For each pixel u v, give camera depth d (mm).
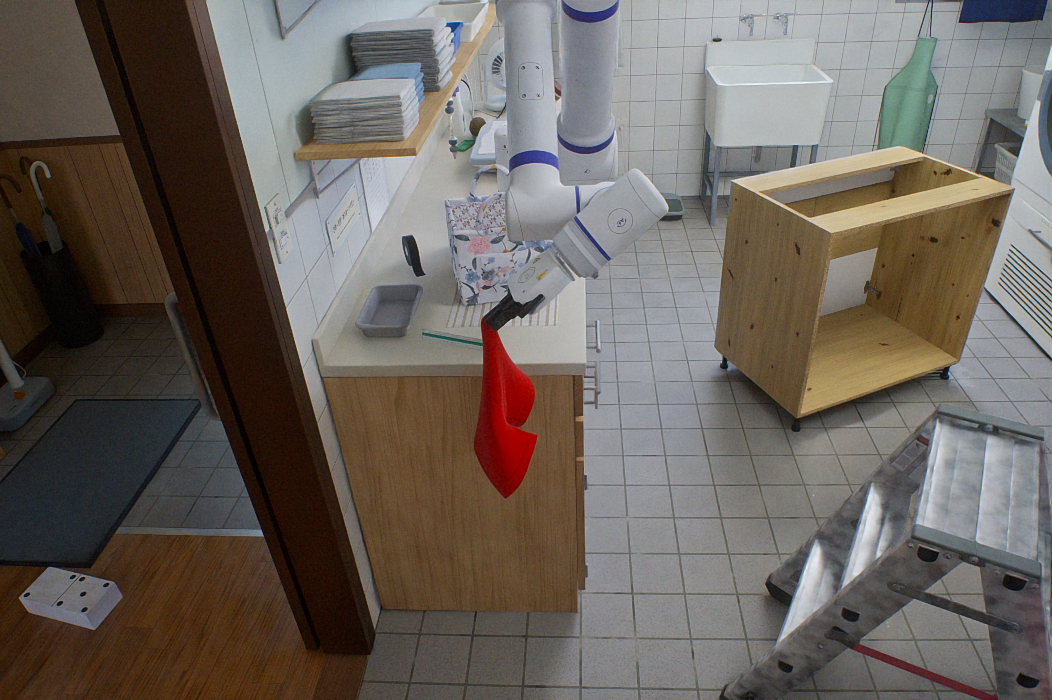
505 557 1949
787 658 1571
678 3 3981
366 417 1706
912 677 1835
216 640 2040
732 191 2616
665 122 4349
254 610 2122
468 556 1955
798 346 2486
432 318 1777
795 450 2578
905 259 2934
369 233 2042
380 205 2138
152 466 2675
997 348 3033
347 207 1838
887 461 1656
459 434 1718
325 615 1892
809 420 2711
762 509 2352
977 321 3215
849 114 4254
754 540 2247
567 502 1821
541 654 1957
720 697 1761
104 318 3664
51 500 2546
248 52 1300
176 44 1113
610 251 1263
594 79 1736
